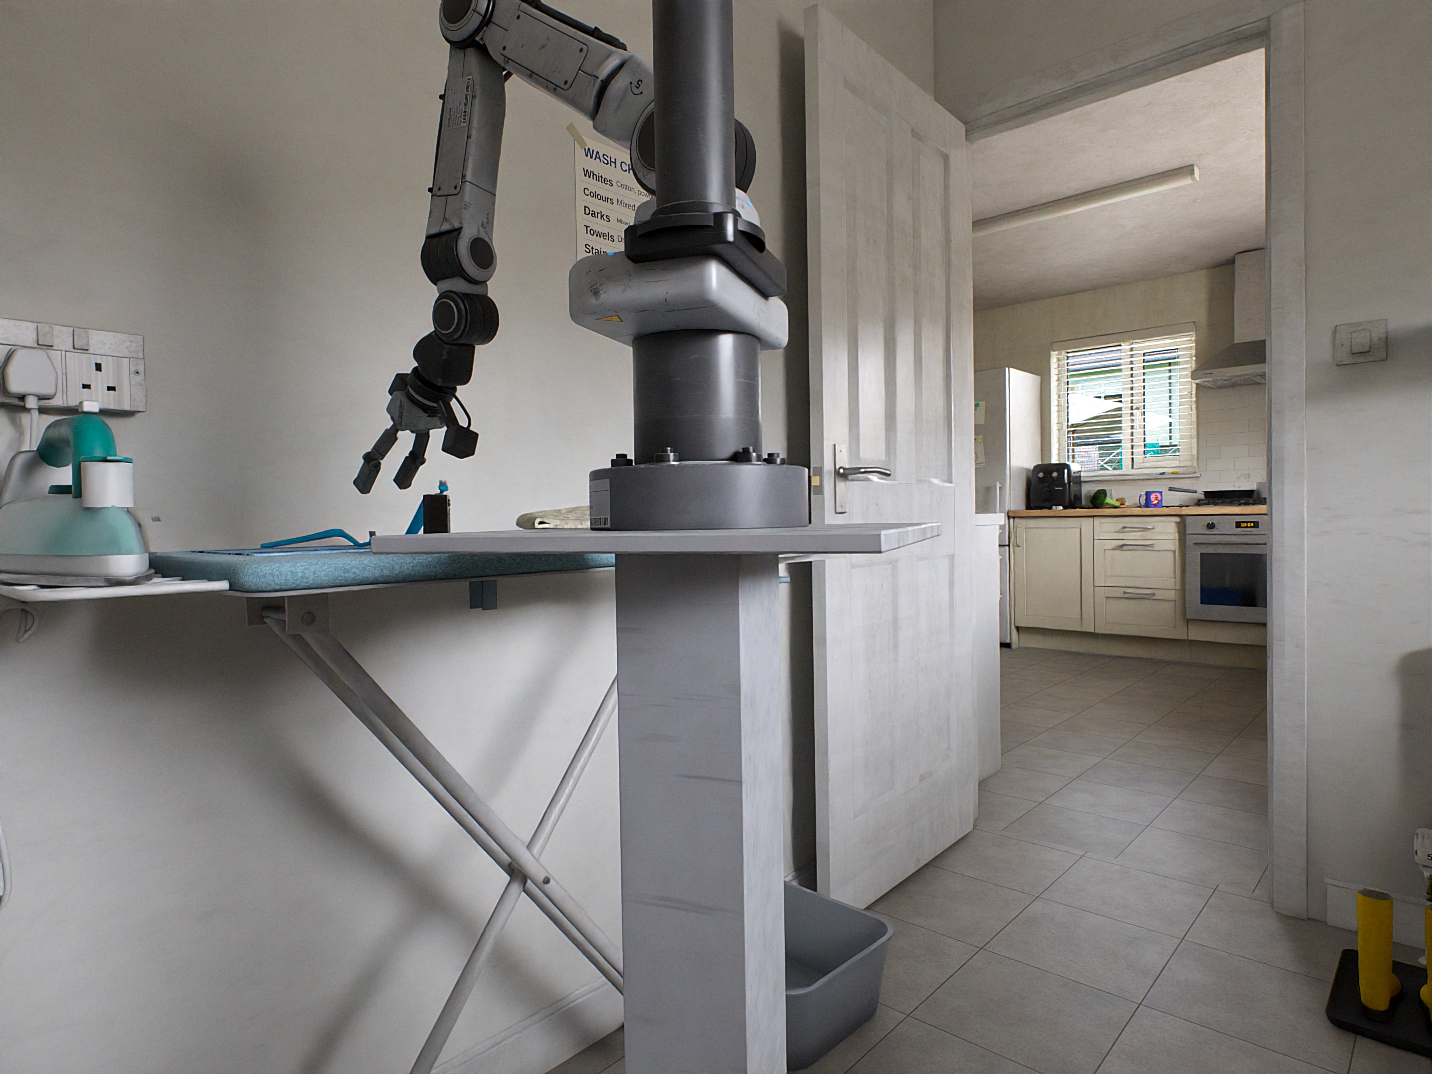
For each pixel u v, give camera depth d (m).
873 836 1.926
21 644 0.882
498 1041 1.306
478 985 1.288
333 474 1.124
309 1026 1.101
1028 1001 1.543
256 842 1.052
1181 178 3.627
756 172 1.791
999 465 5.464
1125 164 3.584
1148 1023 1.471
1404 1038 1.413
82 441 0.691
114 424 0.942
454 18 0.740
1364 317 1.747
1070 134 3.289
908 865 2.058
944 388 2.237
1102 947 1.728
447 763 0.942
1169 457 5.485
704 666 0.602
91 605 0.926
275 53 1.069
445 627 1.247
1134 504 5.484
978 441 5.556
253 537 1.050
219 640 1.021
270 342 1.065
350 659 0.858
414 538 0.540
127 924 0.951
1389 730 1.737
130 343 0.925
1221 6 1.891
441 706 1.242
